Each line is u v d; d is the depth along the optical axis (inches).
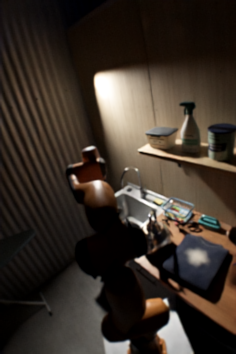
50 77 64.74
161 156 42.52
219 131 32.28
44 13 56.36
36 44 58.03
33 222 74.35
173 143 44.53
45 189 73.94
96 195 22.24
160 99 46.97
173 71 40.71
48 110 66.91
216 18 29.09
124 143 66.95
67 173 31.28
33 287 81.21
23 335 62.83
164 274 40.42
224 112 36.55
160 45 39.85
